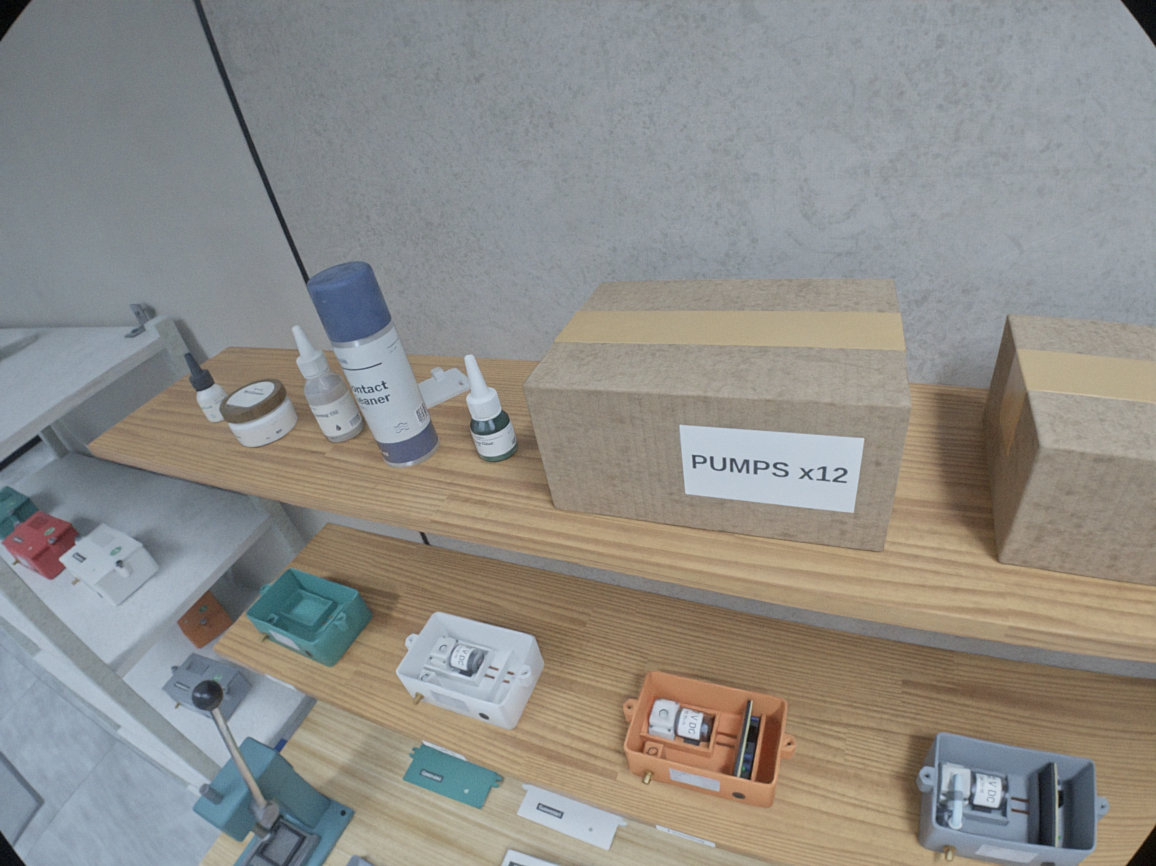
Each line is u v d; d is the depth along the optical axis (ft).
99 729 6.982
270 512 3.363
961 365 1.513
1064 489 0.936
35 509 3.686
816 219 1.442
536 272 1.851
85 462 4.323
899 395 0.977
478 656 2.412
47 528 3.292
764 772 1.924
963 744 1.728
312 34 1.626
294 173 1.970
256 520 3.342
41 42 2.012
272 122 1.872
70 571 3.050
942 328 1.477
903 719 1.979
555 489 1.386
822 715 2.055
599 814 2.776
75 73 2.054
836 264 1.490
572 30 1.382
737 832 1.798
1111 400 0.960
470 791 2.968
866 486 1.077
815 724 2.034
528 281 1.883
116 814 5.981
